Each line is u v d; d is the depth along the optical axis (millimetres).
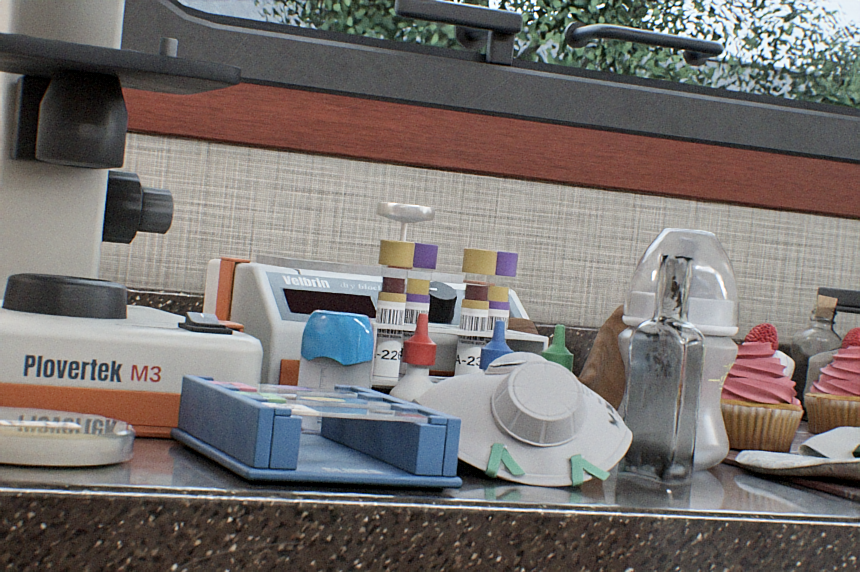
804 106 1562
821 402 1237
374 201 1384
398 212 1245
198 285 1335
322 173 1367
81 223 1057
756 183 1506
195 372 893
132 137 1311
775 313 1526
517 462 830
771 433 1058
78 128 942
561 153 1436
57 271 1053
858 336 1253
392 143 1381
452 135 1400
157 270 1323
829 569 821
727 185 1496
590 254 1457
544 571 767
